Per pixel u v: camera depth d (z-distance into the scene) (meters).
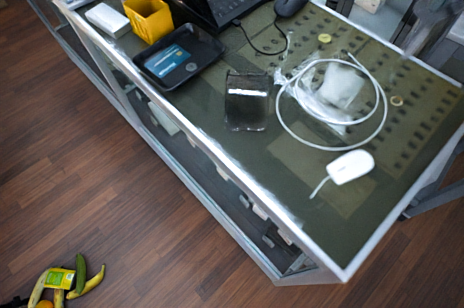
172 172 1.449
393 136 0.475
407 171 0.445
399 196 0.426
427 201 1.079
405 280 1.189
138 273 1.227
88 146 1.534
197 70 0.524
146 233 1.307
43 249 1.284
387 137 0.474
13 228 1.333
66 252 1.276
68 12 0.667
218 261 1.242
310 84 0.532
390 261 1.225
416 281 1.186
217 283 1.201
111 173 1.455
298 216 0.415
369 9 1.397
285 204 0.424
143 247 1.278
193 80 0.544
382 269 1.211
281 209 0.421
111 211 1.360
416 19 0.967
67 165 1.483
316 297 1.167
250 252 1.068
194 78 0.546
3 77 1.788
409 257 1.231
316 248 0.391
